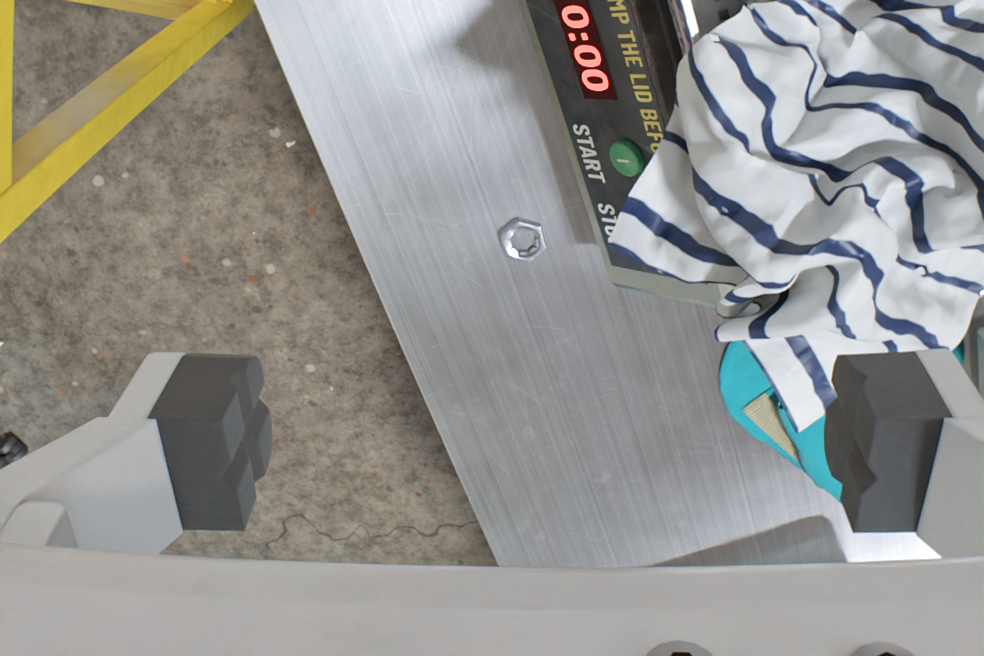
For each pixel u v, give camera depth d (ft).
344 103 2.201
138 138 4.994
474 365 2.468
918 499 0.373
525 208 2.280
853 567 0.256
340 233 5.146
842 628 0.233
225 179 5.059
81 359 5.603
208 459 0.386
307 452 5.766
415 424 5.627
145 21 4.731
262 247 5.211
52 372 5.660
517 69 2.143
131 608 0.249
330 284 5.277
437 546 6.012
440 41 2.128
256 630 0.242
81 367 5.627
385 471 5.786
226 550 6.156
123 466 0.367
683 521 2.640
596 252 2.315
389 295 2.399
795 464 2.531
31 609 0.248
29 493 0.331
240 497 0.397
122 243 5.259
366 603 0.250
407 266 2.363
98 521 0.361
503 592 0.254
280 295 5.326
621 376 2.454
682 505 2.616
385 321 5.351
